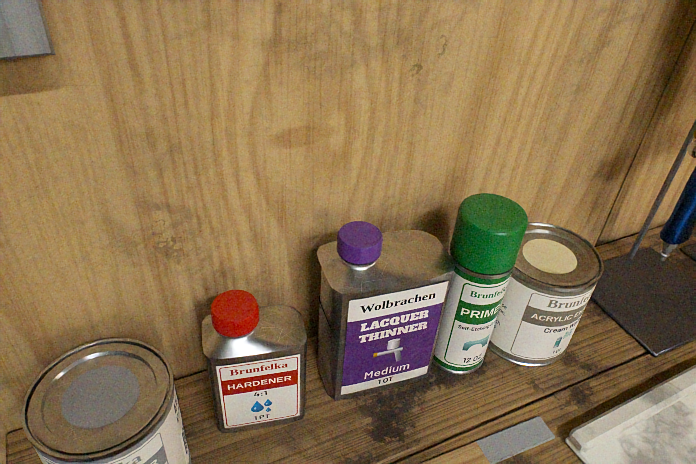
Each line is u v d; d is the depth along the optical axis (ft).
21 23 1.009
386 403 1.911
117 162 1.423
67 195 1.417
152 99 1.365
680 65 2.190
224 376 1.598
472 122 1.884
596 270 1.899
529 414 1.914
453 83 1.747
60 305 1.605
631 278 2.465
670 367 2.113
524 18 1.716
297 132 1.604
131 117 1.369
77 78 1.263
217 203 1.630
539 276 1.857
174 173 1.512
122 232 1.550
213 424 1.809
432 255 1.707
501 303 1.876
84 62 1.249
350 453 1.760
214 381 1.615
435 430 1.842
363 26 1.495
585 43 1.893
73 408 1.384
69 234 1.484
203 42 1.337
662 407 1.900
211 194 1.603
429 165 1.917
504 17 1.680
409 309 1.709
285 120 1.563
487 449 1.789
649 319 2.275
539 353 2.024
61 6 1.166
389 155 1.810
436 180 1.977
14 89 1.221
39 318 1.600
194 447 1.744
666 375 2.082
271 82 1.476
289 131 1.591
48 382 1.425
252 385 1.653
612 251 2.637
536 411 1.925
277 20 1.383
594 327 2.248
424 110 1.761
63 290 1.579
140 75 1.319
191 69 1.363
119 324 1.741
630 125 2.283
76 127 1.326
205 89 1.409
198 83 1.392
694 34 2.115
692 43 2.142
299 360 1.635
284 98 1.521
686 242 2.728
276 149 1.608
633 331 2.218
